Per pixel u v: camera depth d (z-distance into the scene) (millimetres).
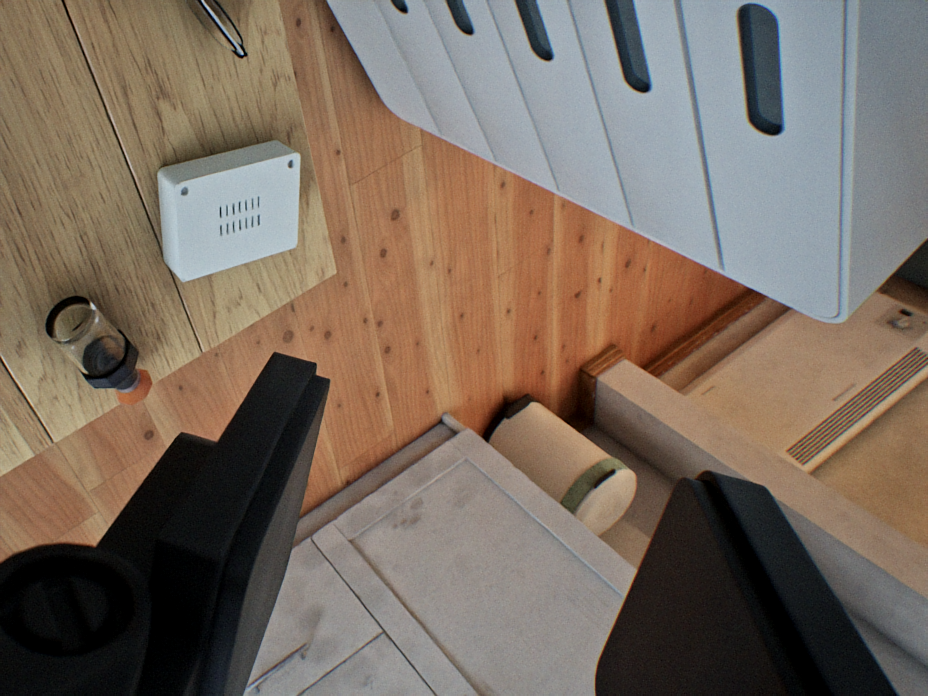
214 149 542
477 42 1087
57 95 469
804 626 60
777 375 2498
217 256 553
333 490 2163
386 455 2209
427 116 1436
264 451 71
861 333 2531
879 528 1947
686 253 1095
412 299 1928
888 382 2396
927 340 2459
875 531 1944
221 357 1702
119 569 58
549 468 2236
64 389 579
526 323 2233
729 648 65
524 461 2295
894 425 2369
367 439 2124
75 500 1694
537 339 2304
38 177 488
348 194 1652
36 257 515
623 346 2590
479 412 2343
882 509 2203
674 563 79
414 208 1773
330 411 1984
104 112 489
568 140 1103
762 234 921
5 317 525
